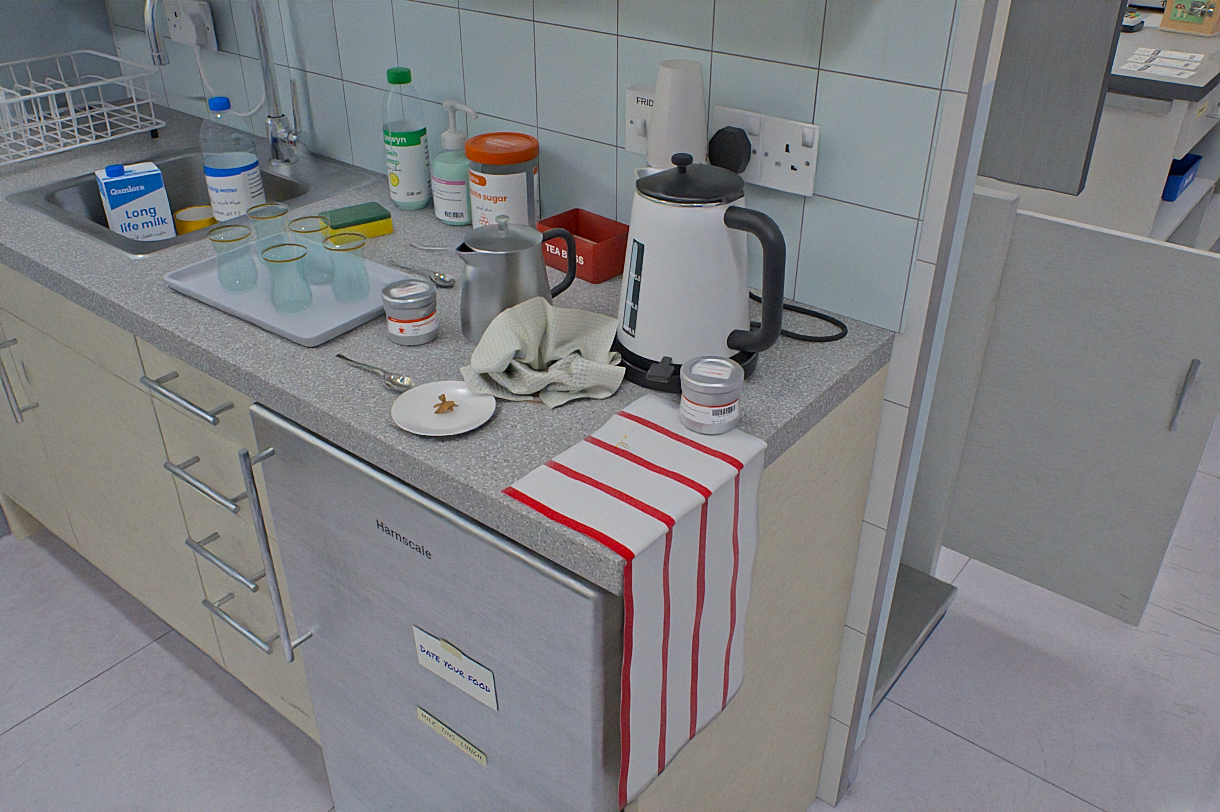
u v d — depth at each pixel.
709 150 1.259
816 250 1.289
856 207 1.229
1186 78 2.309
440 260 1.452
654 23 1.300
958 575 2.232
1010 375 1.903
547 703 1.063
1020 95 1.623
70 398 1.706
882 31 1.120
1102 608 1.984
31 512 2.147
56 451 1.871
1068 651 2.037
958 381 1.920
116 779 1.764
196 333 1.255
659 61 1.319
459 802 1.303
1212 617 2.122
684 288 1.088
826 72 1.181
